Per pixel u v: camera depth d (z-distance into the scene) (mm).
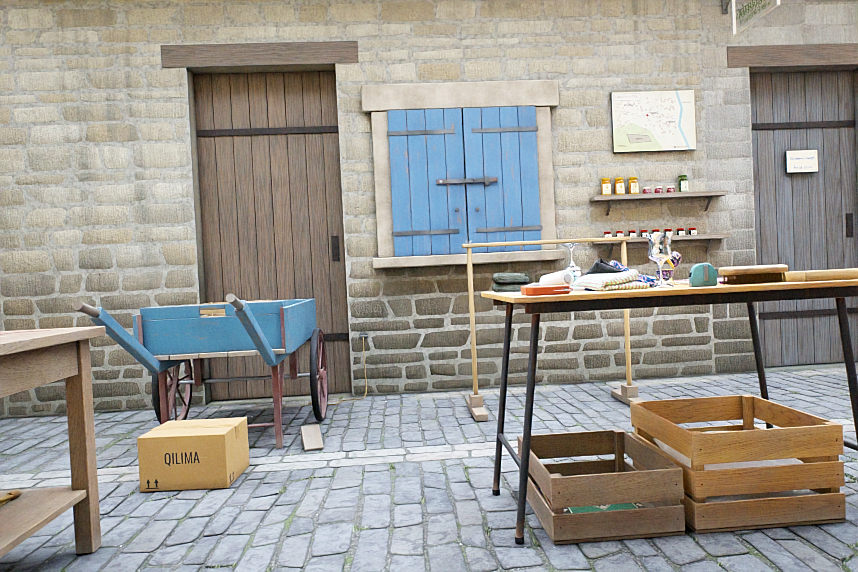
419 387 4061
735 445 1741
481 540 1770
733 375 4158
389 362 4045
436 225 3971
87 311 2137
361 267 4021
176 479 2328
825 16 4202
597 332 4137
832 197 4371
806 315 4365
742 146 4180
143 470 2327
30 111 3864
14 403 3892
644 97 4103
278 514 2048
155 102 3916
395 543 1777
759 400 2148
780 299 1700
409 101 3960
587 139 4106
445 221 3974
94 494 1831
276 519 2007
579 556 1642
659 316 4165
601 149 4114
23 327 3885
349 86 3995
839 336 4393
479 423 3161
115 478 2532
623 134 4098
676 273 4164
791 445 1752
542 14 4073
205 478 2328
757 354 2205
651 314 4158
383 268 4032
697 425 2908
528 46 4071
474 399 3351
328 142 4125
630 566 1576
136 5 3898
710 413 2202
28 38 3855
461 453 2642
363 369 4034
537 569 1586
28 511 1643
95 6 3881
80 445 1799
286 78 4099
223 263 4092
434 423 3203
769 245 4346
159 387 2809
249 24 3947
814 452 1757
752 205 4194
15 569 1728
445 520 1930
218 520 2017
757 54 4173
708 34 4151
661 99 4111
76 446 1799
